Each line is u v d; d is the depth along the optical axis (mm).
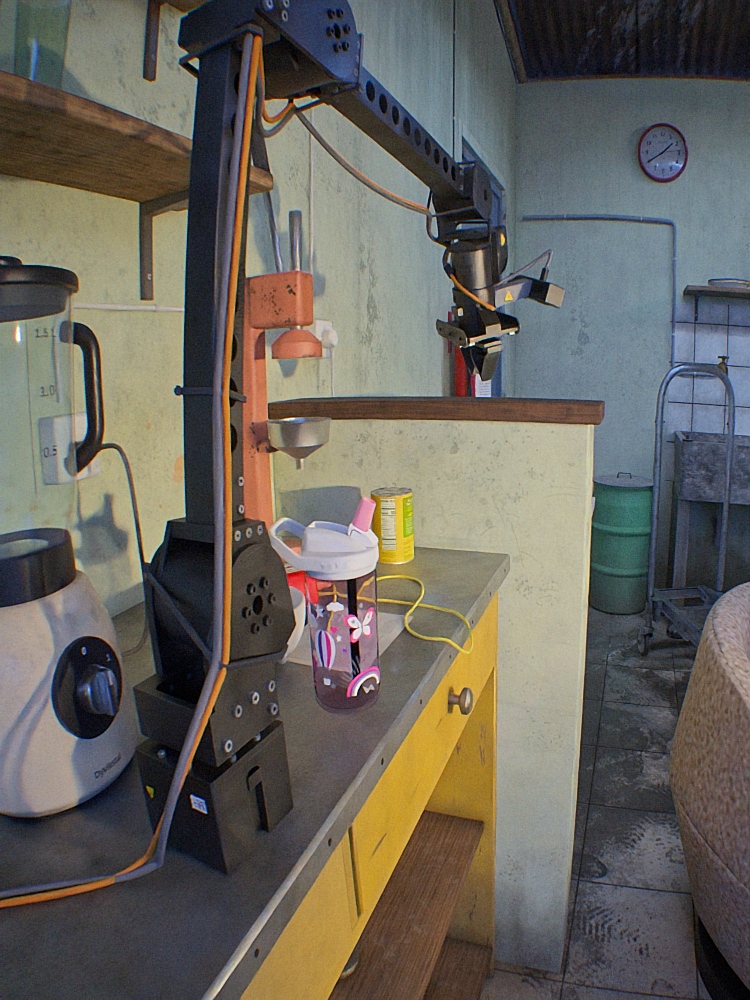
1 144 473
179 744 388
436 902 1002
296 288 905
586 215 3351
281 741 442
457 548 1157
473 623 866
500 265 884
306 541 567
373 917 964
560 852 1240
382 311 1719
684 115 3108
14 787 387
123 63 702
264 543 415
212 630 372
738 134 3052
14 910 320
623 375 3524
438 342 2233
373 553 578
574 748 1182
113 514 805
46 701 398
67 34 595
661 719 2381
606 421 3605
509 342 3478
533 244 3493
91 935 318
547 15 2861
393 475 1159
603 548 3373
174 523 409
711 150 3114
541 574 1125
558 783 1206
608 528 3323
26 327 364
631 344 3474
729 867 1056
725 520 2775
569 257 3457
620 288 3422
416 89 1821
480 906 1261
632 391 3530
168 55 786
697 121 3097
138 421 843
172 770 383
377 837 585
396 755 631
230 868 387
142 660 684
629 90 3153
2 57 510
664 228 3283
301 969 431
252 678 410
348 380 1542
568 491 1081
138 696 396
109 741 450
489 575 997
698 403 3436
